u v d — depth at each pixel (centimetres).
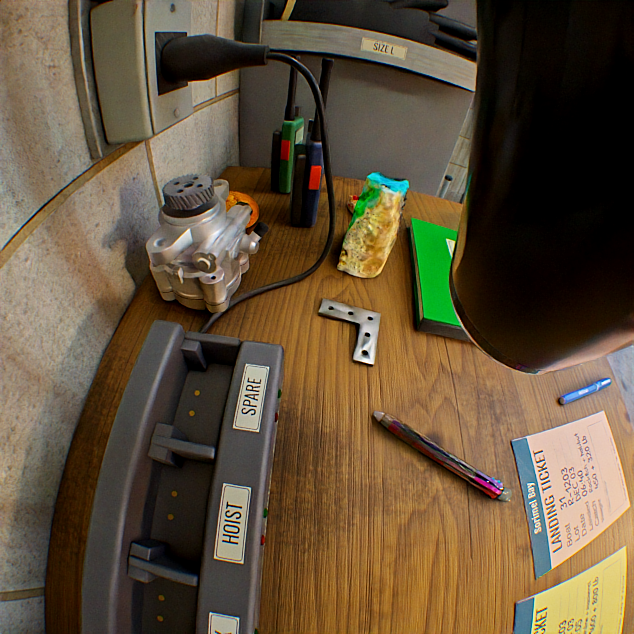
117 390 19.0
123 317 23.4
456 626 10.9
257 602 9.8
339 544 15.1
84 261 17.1
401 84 38.8
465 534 15.9
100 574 7.0
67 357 16.1
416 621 11.5
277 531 15.2
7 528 6.6
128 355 21.1
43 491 11.3
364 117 45.0
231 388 16.1
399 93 40.3
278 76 38.7
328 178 21.9
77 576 9.0
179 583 10.4
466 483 18.5
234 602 8.6
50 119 9.2
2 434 8.7
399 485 18.2
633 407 128.1
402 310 29.0
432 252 33.4
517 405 23.5
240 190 40.2
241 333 24.5
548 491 17.8
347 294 29.2
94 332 19.6
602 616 7.7
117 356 20.8
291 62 14.0
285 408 20.9
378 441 20.2
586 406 24.2
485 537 15.6
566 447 20.7
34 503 10.0
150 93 12.6
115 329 22.9
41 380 13.1
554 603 10.6
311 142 26.7
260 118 45.5
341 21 26.3
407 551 15.0
